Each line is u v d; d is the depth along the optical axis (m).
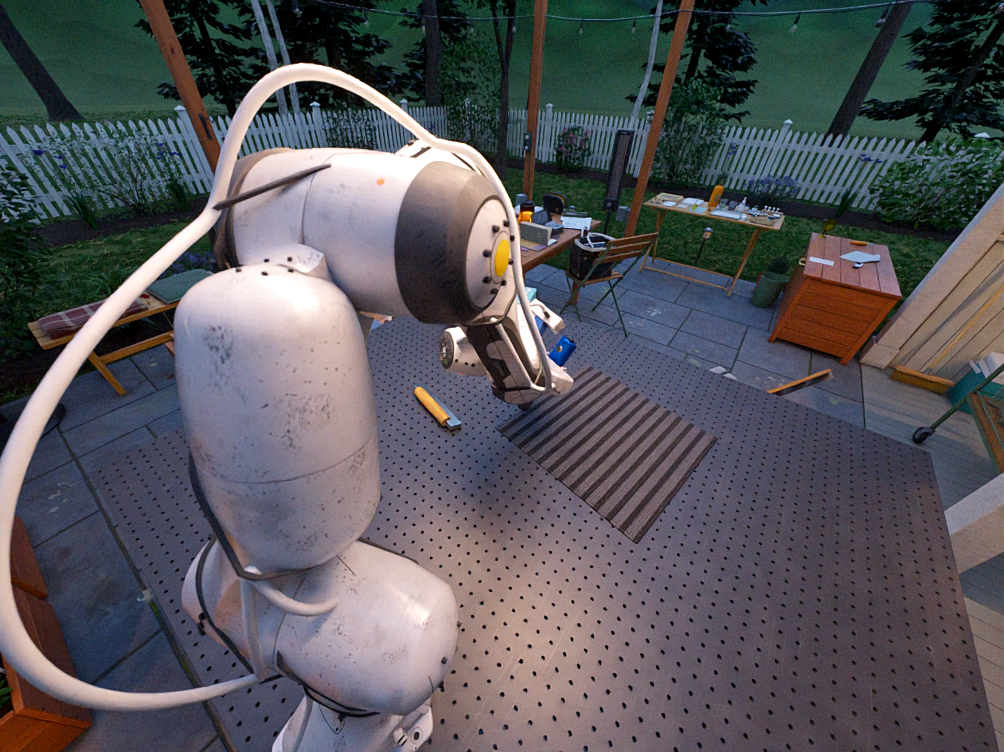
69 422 2.102
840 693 0.548
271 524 0.215
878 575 0.683
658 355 1.215
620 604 0.634
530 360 0.541
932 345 2.520
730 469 0.863
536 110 4.022
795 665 0.574
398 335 1.270
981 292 2.268
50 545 1.564
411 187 0.200
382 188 0.205
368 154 0.224
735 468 0.865
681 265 3.966
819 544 0.726
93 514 1.677
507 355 0.477
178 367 0.187
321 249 0.219
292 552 0.229
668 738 0.506
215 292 0.180
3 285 2.240
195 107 2.396
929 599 0.653
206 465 0.201
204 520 0.733
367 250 0.209
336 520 0.237
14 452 0.146
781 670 0.568
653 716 0.523
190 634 0.585
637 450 0.896
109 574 1.481
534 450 0.888
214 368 0.177
